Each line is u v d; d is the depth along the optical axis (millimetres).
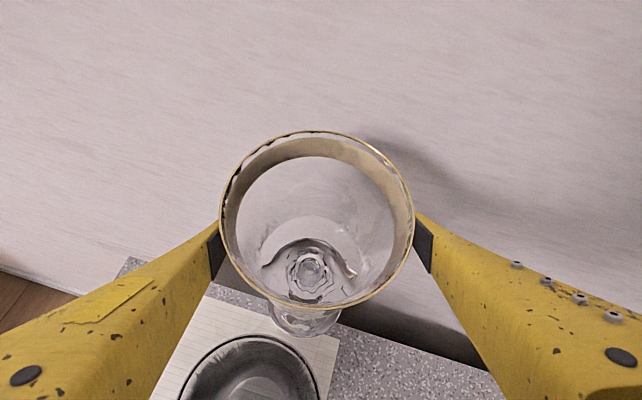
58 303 1180
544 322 72
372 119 197
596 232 223
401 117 190
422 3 140
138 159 311
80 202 446
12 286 1189
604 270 254
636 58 135
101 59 218
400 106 184
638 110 151
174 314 98
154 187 349
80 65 228
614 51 135
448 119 183
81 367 63
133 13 183
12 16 209
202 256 122
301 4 154
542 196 210
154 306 87
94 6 186
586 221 217
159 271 101
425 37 151
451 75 162
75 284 1066
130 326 77
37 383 59
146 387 81
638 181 182
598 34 132
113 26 194
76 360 64
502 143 186
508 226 243
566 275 273
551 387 64
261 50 180
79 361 64
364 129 205
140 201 389
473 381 377
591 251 240
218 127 242
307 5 154
